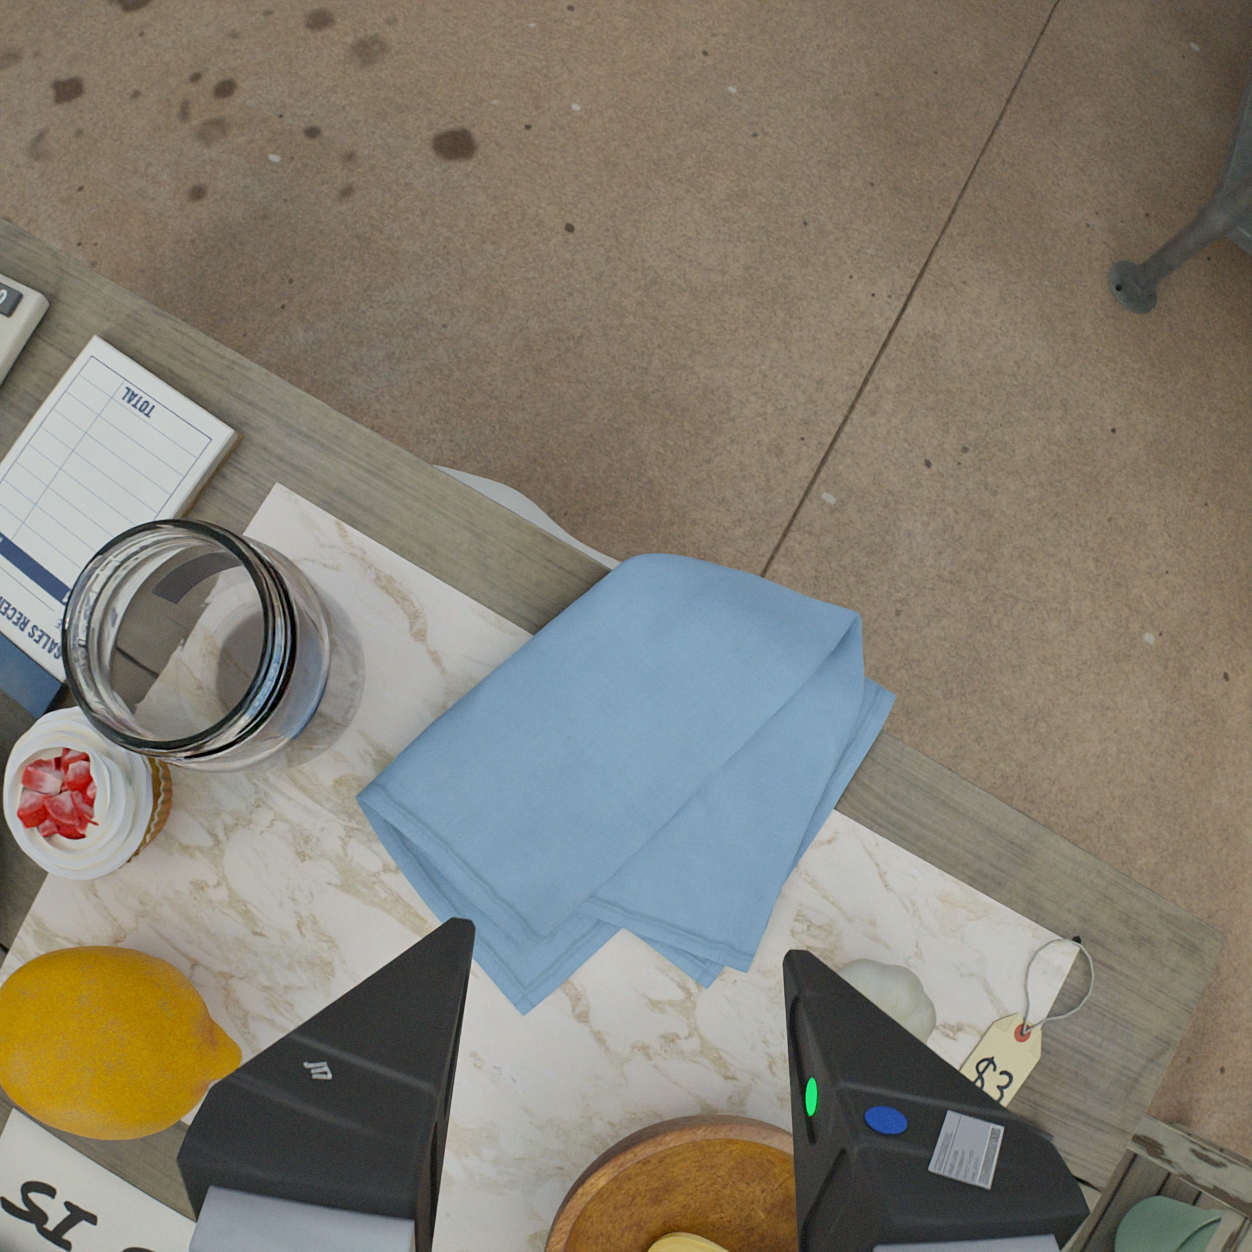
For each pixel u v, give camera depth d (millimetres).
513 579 398
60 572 369
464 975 132
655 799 380
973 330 1331
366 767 379
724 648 392
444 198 1278
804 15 1397
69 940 354
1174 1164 736
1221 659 1296
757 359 1286
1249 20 1539
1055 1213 91
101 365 384
